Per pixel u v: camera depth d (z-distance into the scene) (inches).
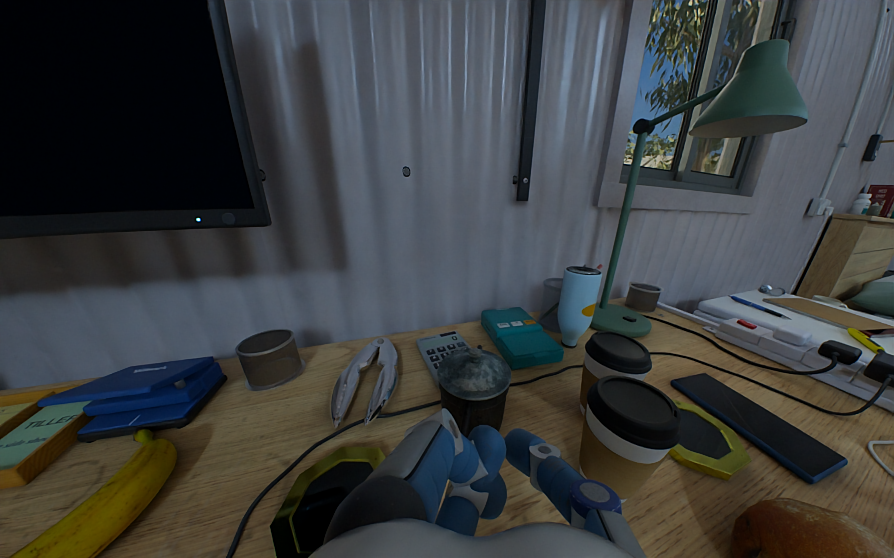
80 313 12.70
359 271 17.13
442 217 18.19
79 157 6.56
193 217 8.09
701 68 24.07
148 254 12.91
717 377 13.93
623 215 18.56
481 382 8.79
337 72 13.07
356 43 13.07
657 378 13.90
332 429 10.49
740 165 30.12
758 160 29.52
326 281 16.94
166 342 14.35
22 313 11.44
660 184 25.77
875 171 45.80
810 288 46.44
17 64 5.40
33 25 5.26
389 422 10.92
